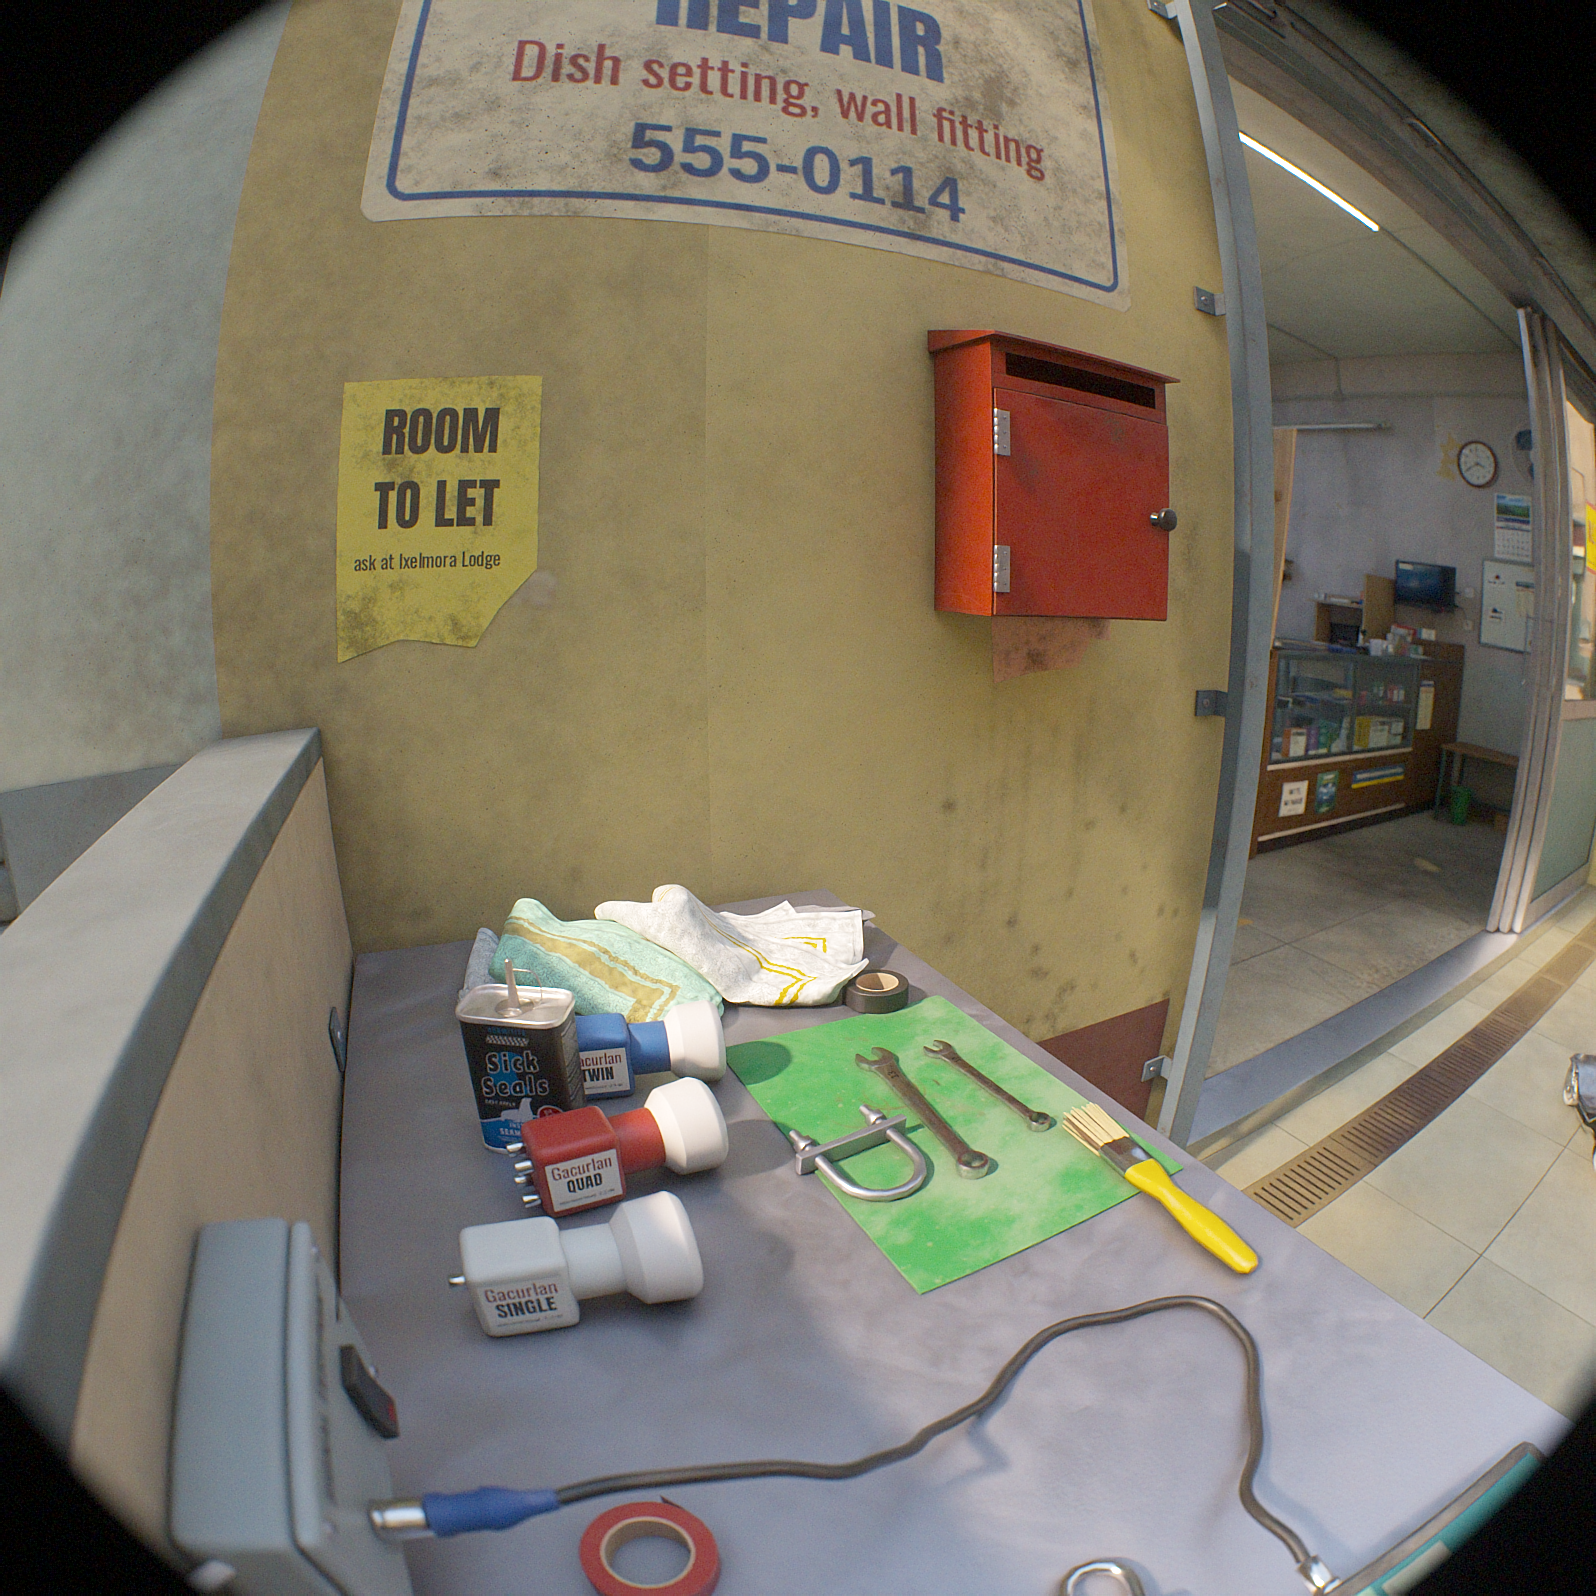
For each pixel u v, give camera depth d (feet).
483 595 2.669
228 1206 0.880
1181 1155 1.732
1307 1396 1.020
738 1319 1.341
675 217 2.530
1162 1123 4.745
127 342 1.872
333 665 2.520
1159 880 4.305
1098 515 3.090
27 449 1.803
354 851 2.699
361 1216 1.504
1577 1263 3.355
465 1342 1.225
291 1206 1.200
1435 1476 0.763
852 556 3.163
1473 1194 4.350
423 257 2.241
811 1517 0.935
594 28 2.133
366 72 1.874
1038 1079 2.071
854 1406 1.148
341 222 2.074
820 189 2.689
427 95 2.010
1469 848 11.782
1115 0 2.836
